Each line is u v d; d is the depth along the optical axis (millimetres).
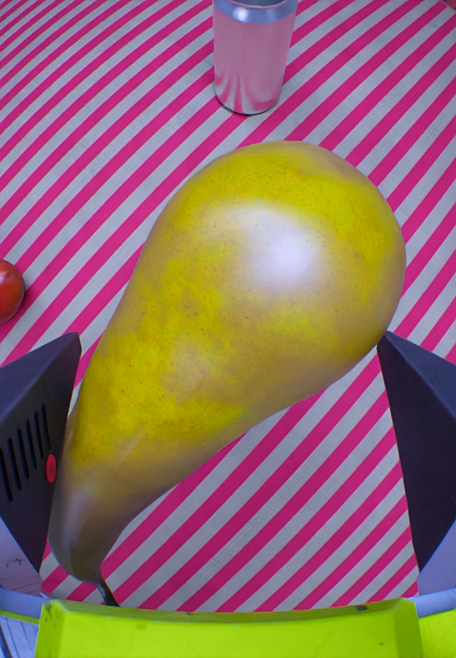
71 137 447
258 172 90
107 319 431
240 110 434
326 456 420
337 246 86
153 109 449
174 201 100
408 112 450
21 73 456
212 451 107
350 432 422
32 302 433
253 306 87
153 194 441
